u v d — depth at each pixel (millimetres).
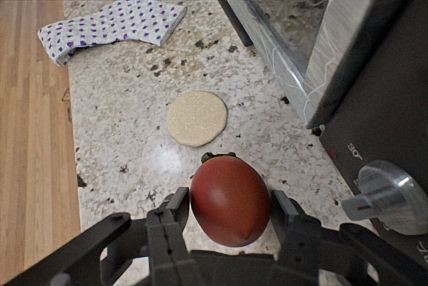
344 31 85
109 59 296
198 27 286
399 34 77
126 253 102
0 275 1170
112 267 99
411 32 73
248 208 126
